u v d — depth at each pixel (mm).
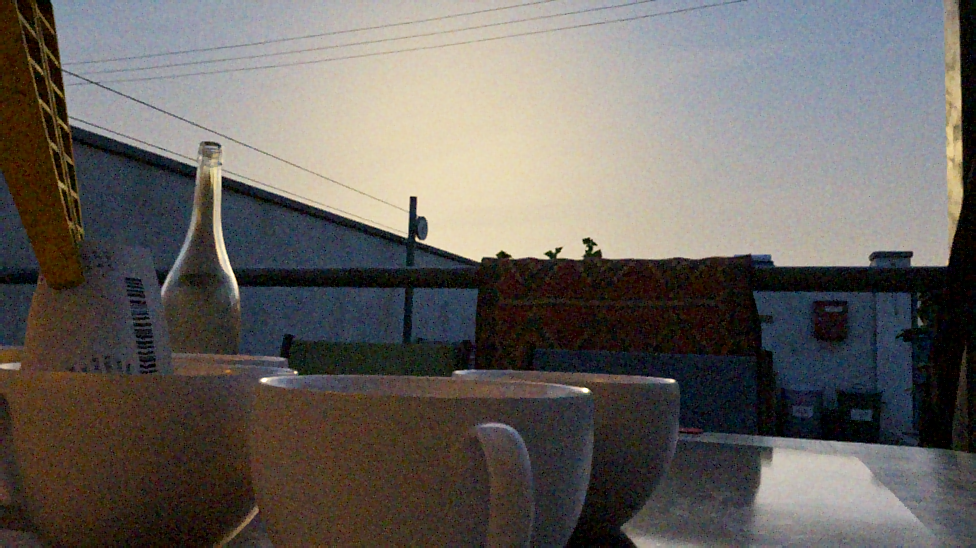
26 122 244
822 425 7206
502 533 155
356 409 180
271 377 255
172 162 3294
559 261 1325
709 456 565
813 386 7270
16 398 225
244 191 3763
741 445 640
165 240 3290
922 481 496
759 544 308
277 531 195
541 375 385
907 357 6975
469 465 176
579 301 1294
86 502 223
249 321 3838
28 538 278
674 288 1234
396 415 178
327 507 181
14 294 2621
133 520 227
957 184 1125
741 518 356
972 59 1105
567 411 197
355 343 1372
